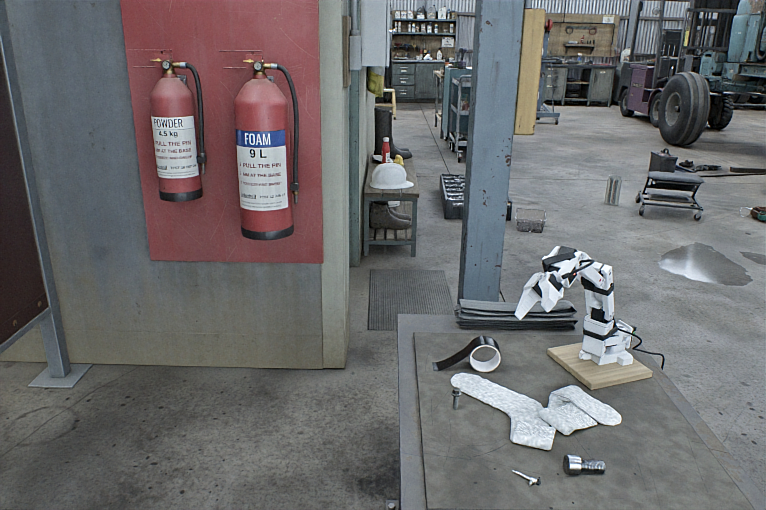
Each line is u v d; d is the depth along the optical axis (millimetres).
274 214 1997
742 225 4600
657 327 2914
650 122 10639
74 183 2242
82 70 2100
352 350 2660
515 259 3800
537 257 3842
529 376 1294
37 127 2171
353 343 2722
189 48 2003
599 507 928
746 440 2080
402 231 3922
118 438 2048
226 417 2175
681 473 1004
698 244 4141
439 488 966
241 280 2368
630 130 9588
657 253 3949
